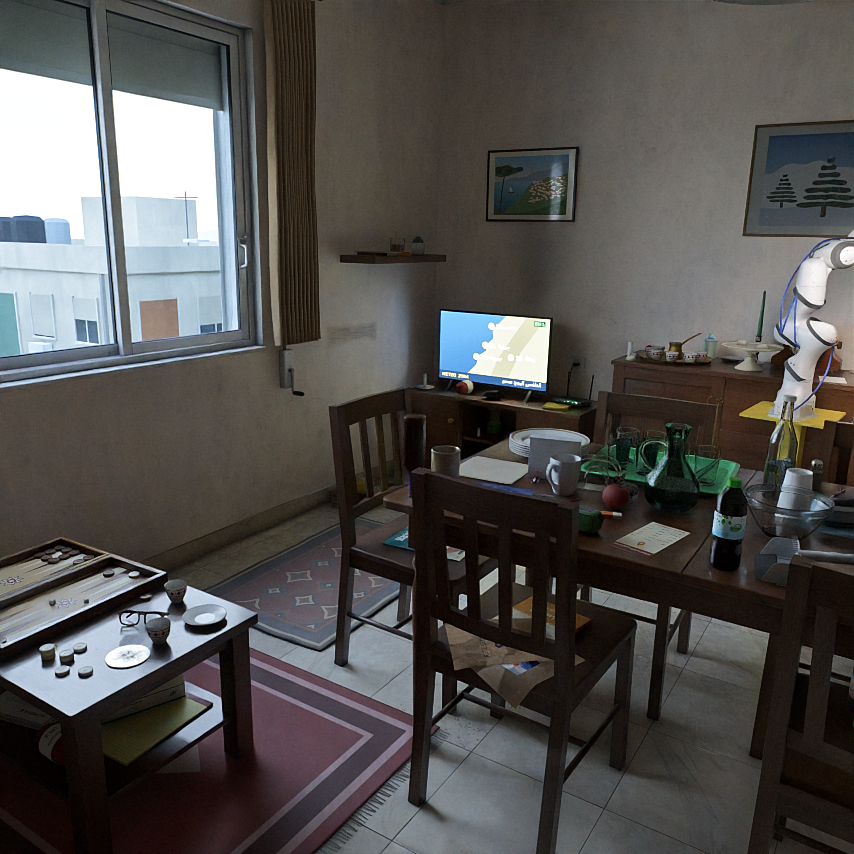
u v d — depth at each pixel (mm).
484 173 4470
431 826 1904
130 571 2278
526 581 2769
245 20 3210
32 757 1908
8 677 1744
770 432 3452
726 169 3761
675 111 3834
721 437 3575
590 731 2285
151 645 1891
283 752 2154
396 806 1969
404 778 2071
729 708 2411
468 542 1709
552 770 1724
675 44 3772
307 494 4034
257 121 3352
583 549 1724
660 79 3842
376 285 4276
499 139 4376
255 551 3521
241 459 3588
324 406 4050
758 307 3808
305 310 3660
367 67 3923
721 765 2148
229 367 3434
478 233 4570
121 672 1773
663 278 4033
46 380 2686
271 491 3799
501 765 2130
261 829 1875
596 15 3948
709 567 1639
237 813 1925
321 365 3977
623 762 2127
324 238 3845
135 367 2990
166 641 1911
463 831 1891
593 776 2094
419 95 4345
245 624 2025
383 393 2595
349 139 3890
